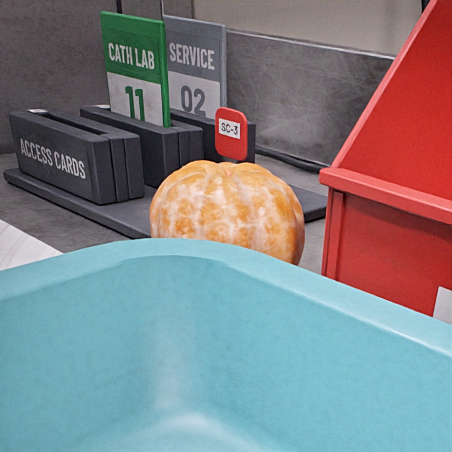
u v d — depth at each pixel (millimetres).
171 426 181
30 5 434
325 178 194
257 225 232
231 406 182
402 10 427
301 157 508
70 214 345
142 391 178
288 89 489
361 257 204
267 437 175
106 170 331
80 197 347
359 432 156
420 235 186
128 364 172
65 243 308
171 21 393
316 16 471
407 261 193
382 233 195
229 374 178
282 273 164
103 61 493
